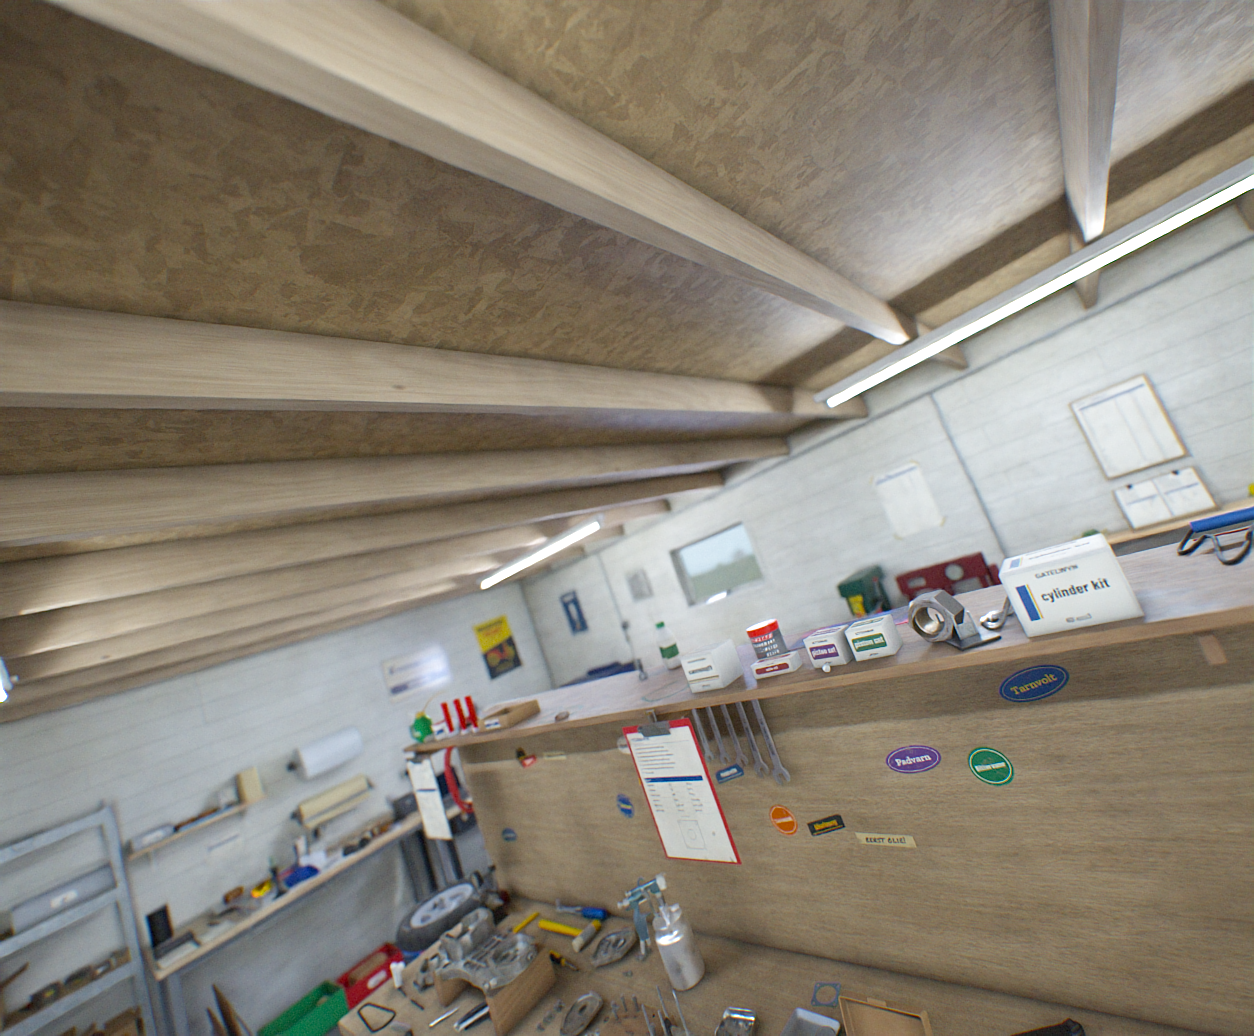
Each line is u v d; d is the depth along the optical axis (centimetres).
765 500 402.1
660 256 117.7
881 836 116.9
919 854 112.2
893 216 138.0
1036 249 201.2
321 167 70.5
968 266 192.4
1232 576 74.0
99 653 234.1
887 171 117.9
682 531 455.2
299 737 418.7
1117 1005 93.5
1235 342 242.7
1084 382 277.9
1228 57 123.4
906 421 333.8
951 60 92.9
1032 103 113.2
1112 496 275.8
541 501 283.9
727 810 143.2
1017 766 98.9
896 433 338.3
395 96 52.1
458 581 430.0
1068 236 200.2
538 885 206.2
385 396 107.0
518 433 189.9
